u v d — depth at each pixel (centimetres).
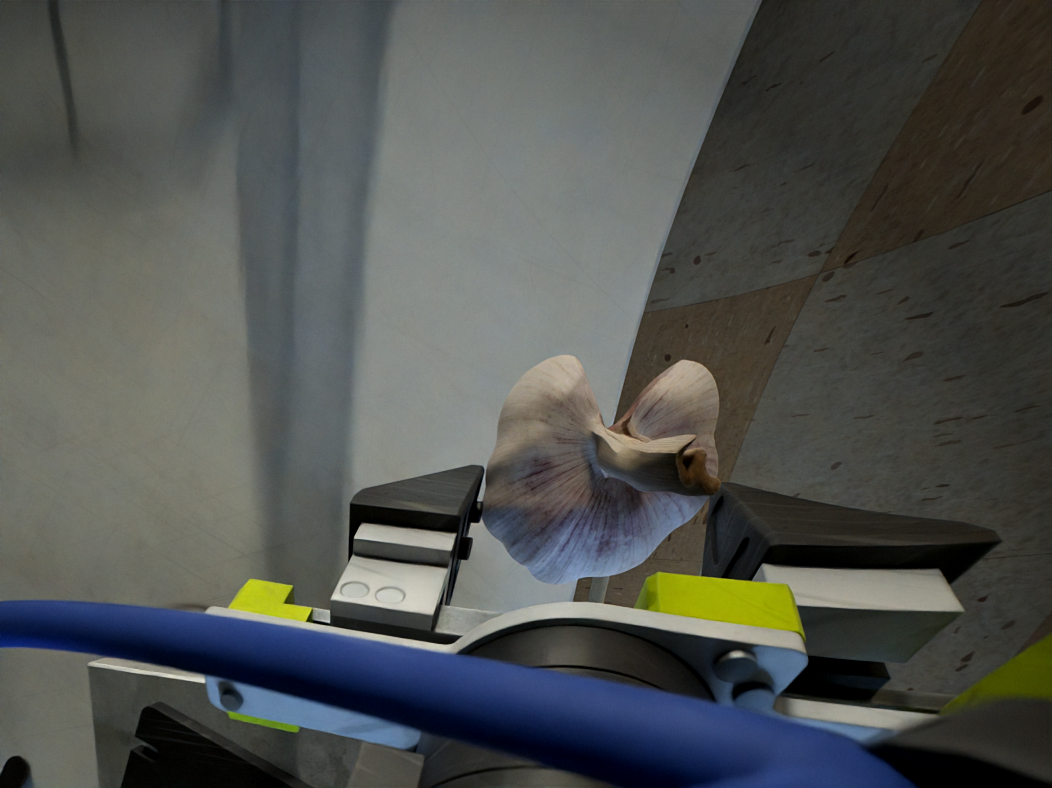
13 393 32.7
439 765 11.1
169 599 32.7
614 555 17.6
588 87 21.8
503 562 26.0
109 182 28.0
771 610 11.9
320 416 27.2
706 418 16.6
